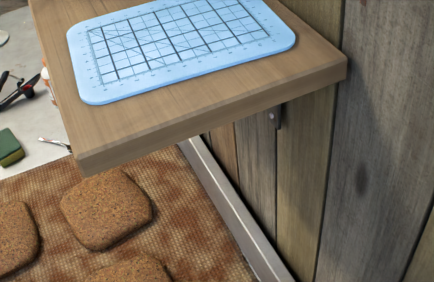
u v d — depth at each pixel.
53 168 1.050
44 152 1.092
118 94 0.353
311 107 0.481
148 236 0.901
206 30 0.406
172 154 1.050
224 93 0.348
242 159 0.777
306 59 0.370
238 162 0.805
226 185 0.847
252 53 0.376
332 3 0.375
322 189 0.528
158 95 0.353
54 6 0.476
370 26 0.339
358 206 0.460
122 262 0.839
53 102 1.189
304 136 0.522
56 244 0.901
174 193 0.972
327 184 0.521
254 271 0.831
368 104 0.381
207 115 0.342
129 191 0.957
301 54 0.375
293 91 0.365
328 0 0.379
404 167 0.364
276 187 0.680
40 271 0.858
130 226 0.898
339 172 0.473
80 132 0.331
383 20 0.323
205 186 0.958
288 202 0.646
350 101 0.405
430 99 0.307
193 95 0.349
